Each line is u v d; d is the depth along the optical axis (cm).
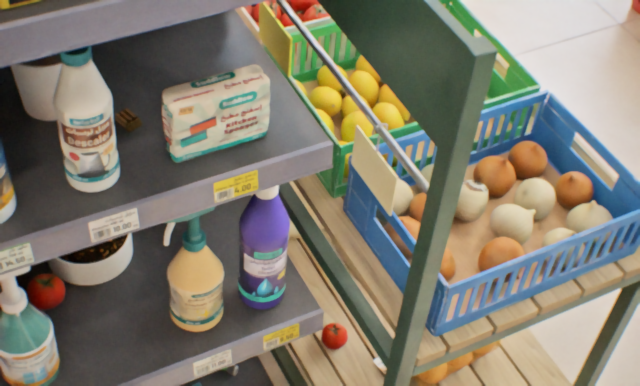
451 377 193.7
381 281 150.8
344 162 156.0
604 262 154.7
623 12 322.3
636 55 307.1
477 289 139.7
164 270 158.2
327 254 156.4
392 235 149.6
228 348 148.7
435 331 143.2
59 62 132.6
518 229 151.2
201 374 149.7
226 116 123.8
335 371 194.3
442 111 109.0
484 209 156.2
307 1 186.1
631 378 224.8
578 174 160.5
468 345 146.6
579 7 322.5
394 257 148.2
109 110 114.5
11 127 128.8
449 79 105.5
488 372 195.1
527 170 163.6
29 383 139.2
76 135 114.4
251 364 198.5
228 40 144.1
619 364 227.2
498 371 195.4
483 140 166.0
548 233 153.1
